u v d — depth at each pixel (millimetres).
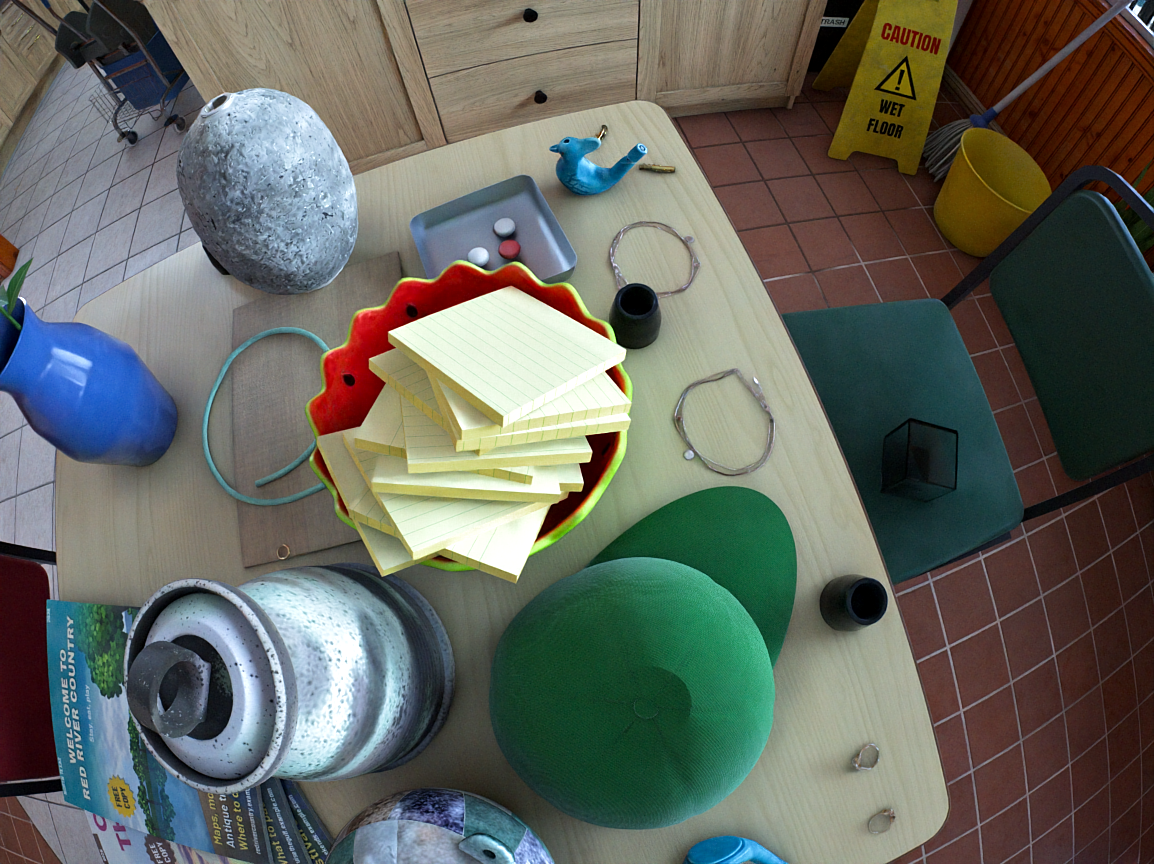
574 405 313
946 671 1002
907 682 357
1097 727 899
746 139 1478
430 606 385
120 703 348
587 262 480
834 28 1398
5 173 1868
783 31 1219
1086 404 526
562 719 281
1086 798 836
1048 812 846
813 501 406
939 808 319
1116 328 459
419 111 1255
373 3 935
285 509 415
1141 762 834
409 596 377
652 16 1129
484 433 286
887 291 1300
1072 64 999
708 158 1454
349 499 313
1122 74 833
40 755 429
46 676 505
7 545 526
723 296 464
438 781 350
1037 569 1054
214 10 792
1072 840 800
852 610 341
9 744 385
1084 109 1039
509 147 531
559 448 316
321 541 406
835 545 394
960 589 1058
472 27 1063
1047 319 569
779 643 364
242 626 213
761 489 411
